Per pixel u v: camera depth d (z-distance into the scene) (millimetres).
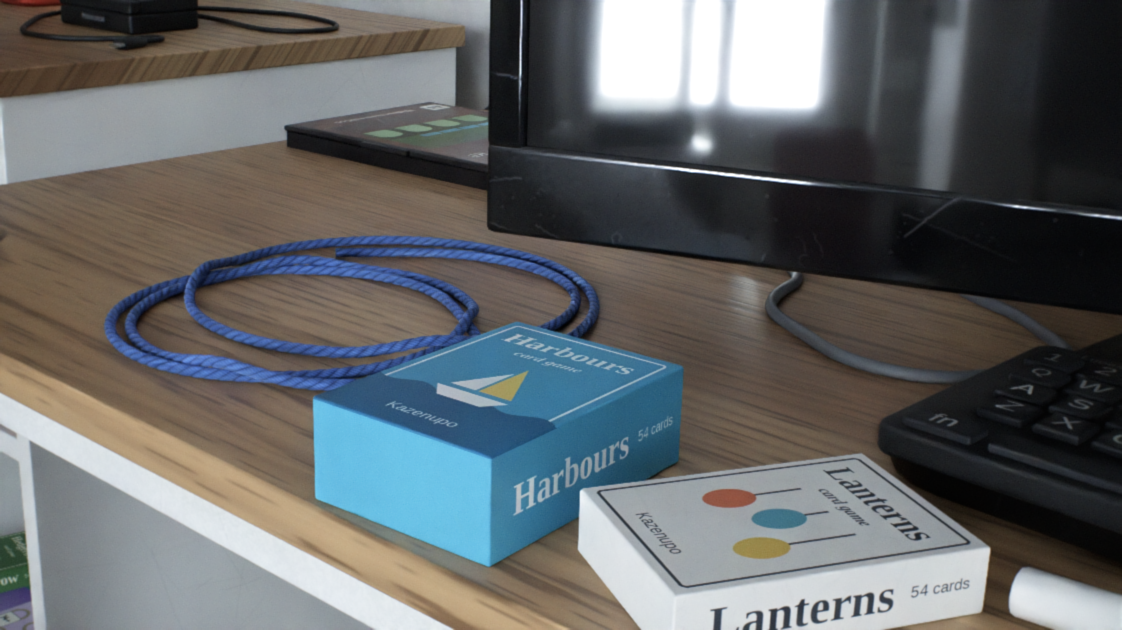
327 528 445
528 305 647
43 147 886
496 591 400
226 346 584
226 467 476
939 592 387
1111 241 453
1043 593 383
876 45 466
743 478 427
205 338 592
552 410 436
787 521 400
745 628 369
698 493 416
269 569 517
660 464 477
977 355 599
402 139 921
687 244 506
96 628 994
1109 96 444
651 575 372
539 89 514
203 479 487
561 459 430
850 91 473
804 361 586
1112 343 571
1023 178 460
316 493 450
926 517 405
